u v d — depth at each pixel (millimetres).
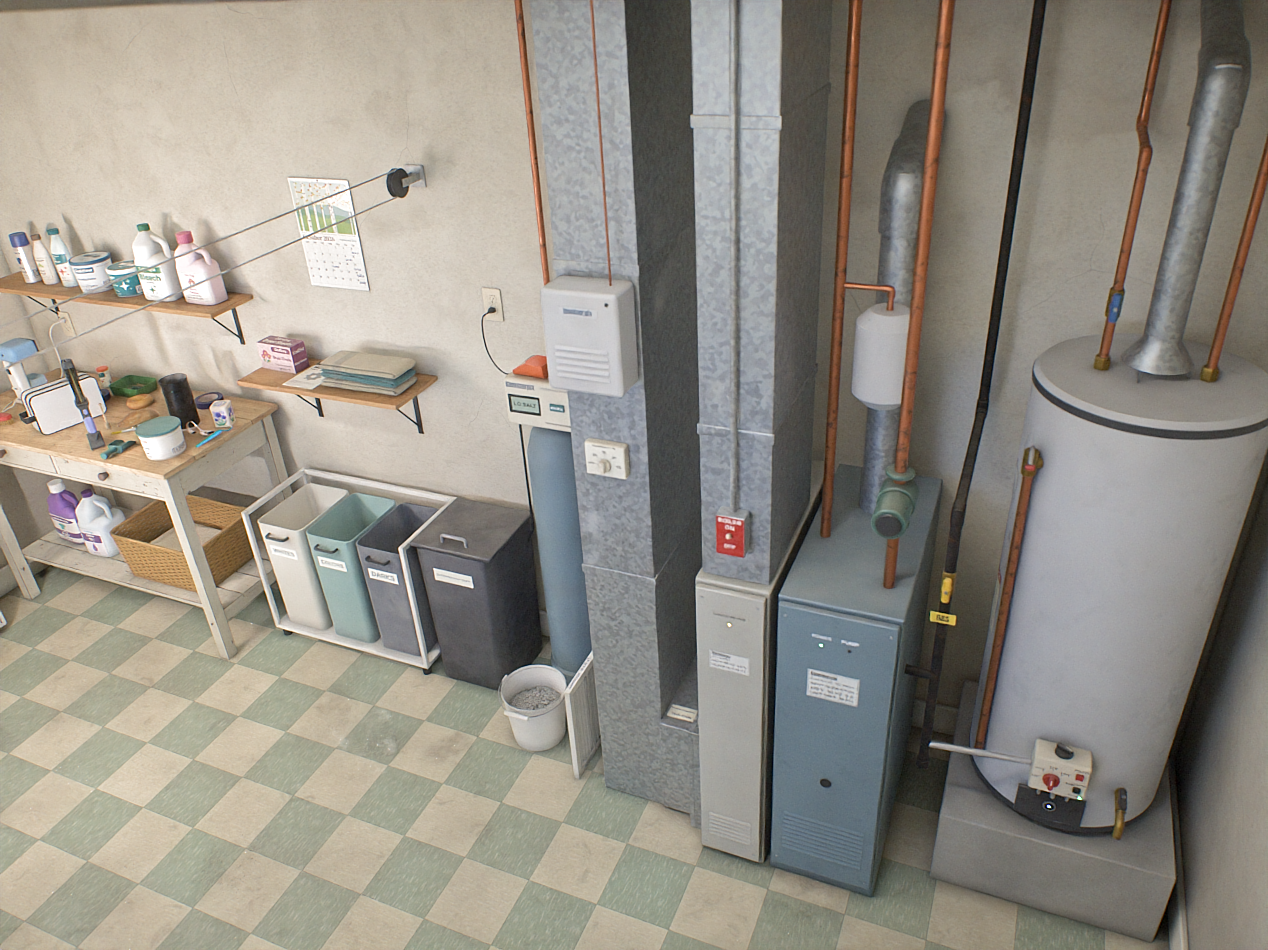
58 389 3687
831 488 2492
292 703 3616
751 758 2654
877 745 2445
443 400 3504
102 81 3417
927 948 2626
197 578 3661
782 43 1771
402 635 3682
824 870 2760
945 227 2503
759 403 2155
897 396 2239
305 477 3953
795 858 2785
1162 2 2034
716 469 2290
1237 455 1986
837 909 2745
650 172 2177
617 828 3035
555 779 3224
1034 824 2629
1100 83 2208
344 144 3132
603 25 1957
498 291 3165
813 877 2828
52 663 3897
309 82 3070
